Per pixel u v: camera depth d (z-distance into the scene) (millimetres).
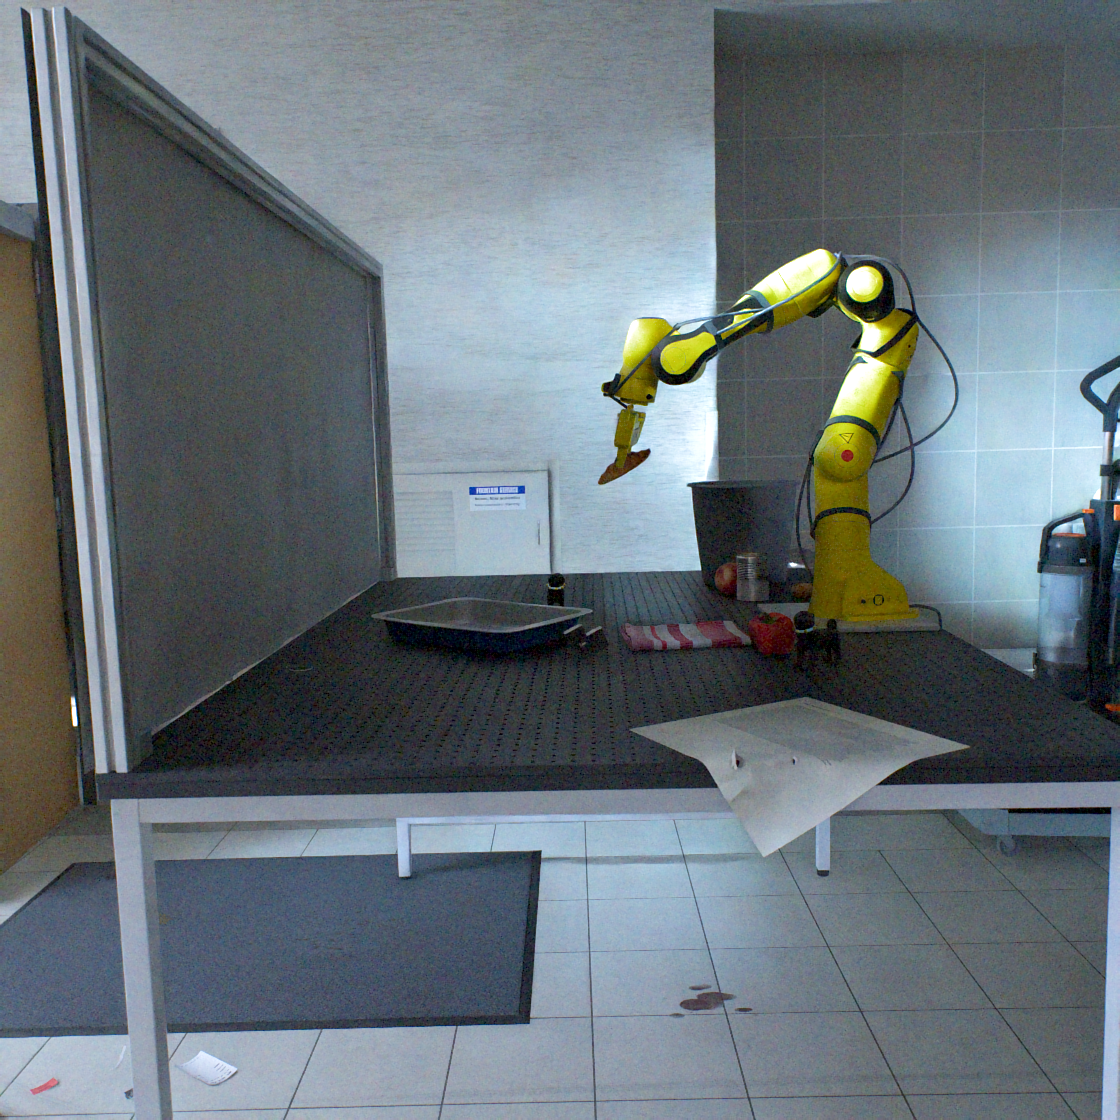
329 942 2777
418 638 2058
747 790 1269
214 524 1745
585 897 3025
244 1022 2413
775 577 2691
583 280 3697
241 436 1888
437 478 3766
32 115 1213
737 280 4143
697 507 2718
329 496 2494
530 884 3108
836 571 2152
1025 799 1286
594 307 3708
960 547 4265
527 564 3802
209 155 1672
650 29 3596
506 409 3752
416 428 3762
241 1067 2251
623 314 3710
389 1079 2192
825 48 3993
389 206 3670
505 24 3596
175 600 1575
